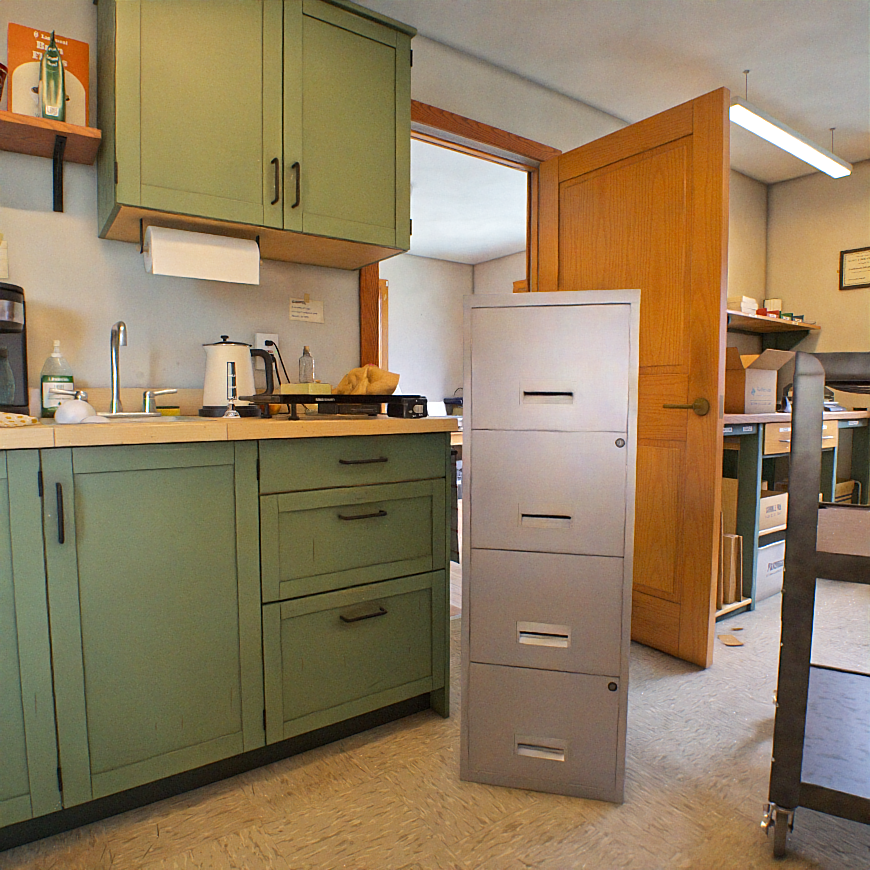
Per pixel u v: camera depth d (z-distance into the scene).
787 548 1.152
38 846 1.240
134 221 1.549
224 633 1.404
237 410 1.728
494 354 1.410
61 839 1.265
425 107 2.303
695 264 2.090
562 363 1.374
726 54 2.390
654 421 2.254
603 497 1.371
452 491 1.903
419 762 1.579
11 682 1.158
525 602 1.432
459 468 5.704
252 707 1.447
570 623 1.409
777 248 3.864
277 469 1.451
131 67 1.397
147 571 1.298
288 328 2.061
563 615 1.412
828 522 1.431
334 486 1.544
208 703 1.390
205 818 1.349
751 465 2.669
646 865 1.212
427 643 1.751
